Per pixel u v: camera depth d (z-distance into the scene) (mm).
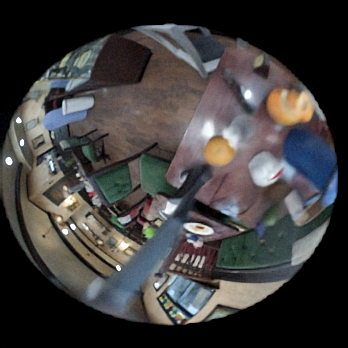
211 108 171
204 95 155
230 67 67
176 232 58
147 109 828
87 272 598
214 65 233
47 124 585
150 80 580
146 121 928
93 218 3660
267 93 68
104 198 704
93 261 1283
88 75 182
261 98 89
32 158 1081
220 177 273
